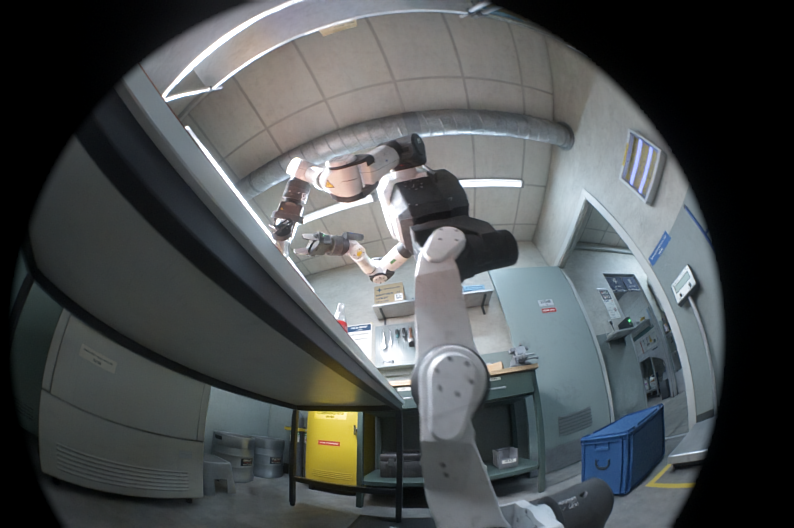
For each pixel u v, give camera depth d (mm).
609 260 1495
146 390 538
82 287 125
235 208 137
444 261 418
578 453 926
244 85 559
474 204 1826
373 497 1291
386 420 1822
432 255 423
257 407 2054
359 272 2716
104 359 346
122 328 303
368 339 2238
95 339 306
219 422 1523
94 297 166
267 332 329
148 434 490
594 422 956
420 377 321
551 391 1259
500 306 1911
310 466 1466
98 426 253
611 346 1211
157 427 548
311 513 909
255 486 1208
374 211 2064
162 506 402
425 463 276
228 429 1604
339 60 524
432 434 273
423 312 414
